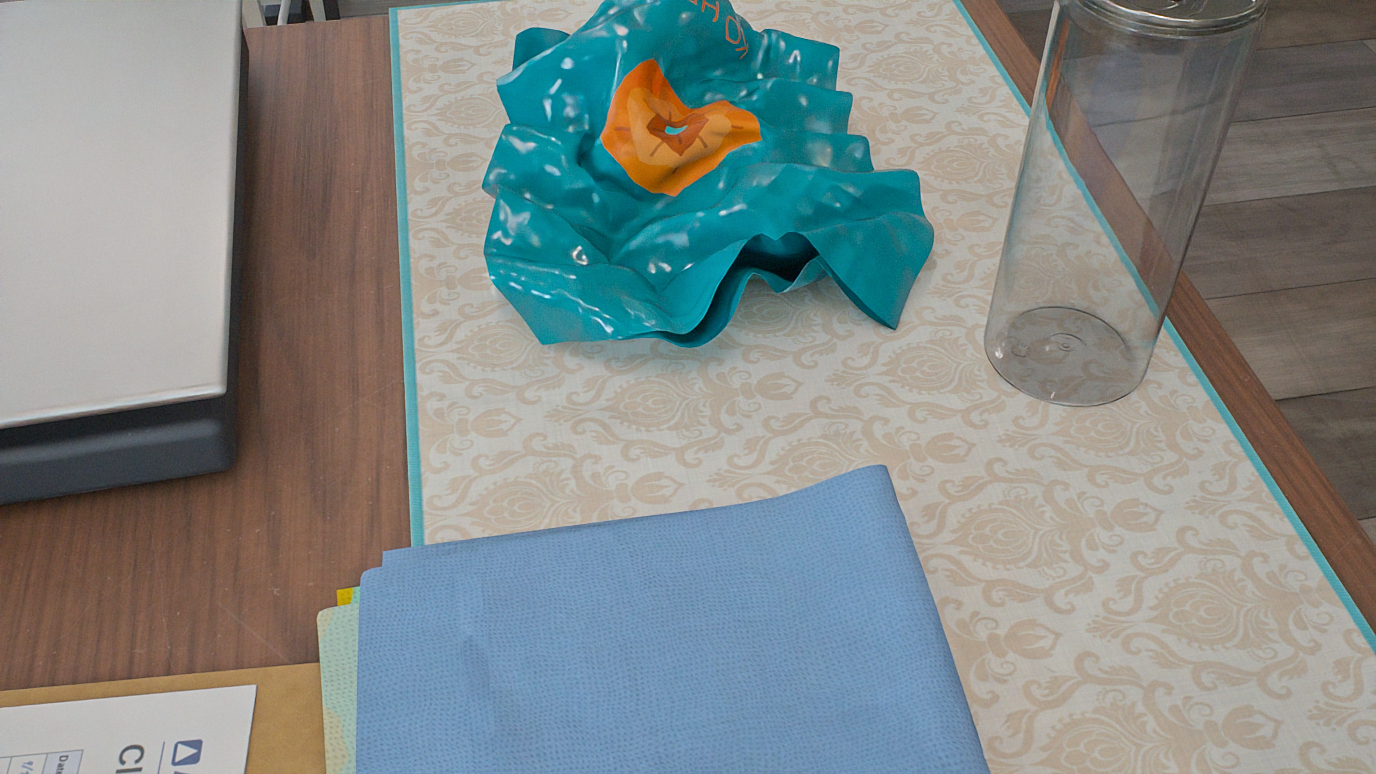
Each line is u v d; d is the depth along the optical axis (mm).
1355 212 1796
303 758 385
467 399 491
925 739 376
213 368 437
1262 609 423
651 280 535
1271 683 404
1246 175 1857
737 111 553
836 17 688
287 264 548
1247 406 489
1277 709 398
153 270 473
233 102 550
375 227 566
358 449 475
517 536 441
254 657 413
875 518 426
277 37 677
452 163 597
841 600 413
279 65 658
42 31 590
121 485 452
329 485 463
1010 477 463
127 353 442
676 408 487
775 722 385
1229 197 1821
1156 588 429
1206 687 403
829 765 375
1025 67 655
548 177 542
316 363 506
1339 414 1526
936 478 463
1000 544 442
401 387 497
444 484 461
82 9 604
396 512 454
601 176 552
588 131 565
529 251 514
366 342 515
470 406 488
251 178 591
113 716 394
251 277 542
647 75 553
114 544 444
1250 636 416
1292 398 1547
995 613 422
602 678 396
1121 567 435
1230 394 494
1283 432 480
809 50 615
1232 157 1887
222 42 583
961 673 407
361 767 379
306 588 431
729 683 394
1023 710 397
